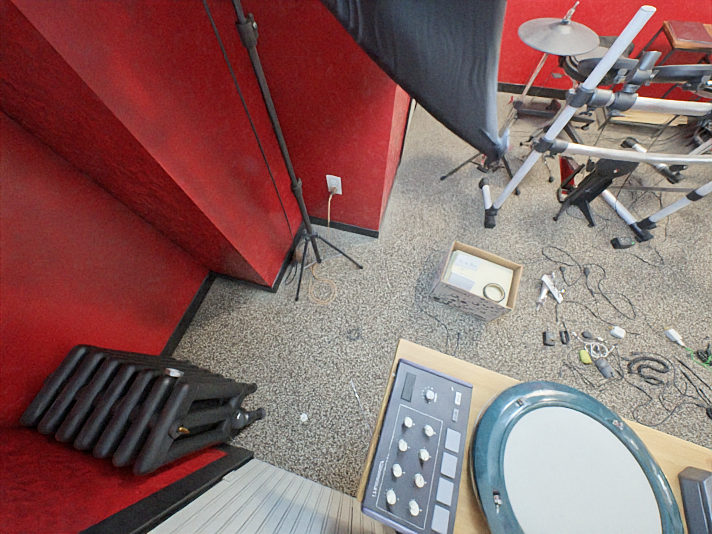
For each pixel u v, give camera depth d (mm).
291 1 661
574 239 1516
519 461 455
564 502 428
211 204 789
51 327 783
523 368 1209
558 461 453
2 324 679
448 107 271
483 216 1611
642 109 892
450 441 485
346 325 1328
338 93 840
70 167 736
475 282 1206
